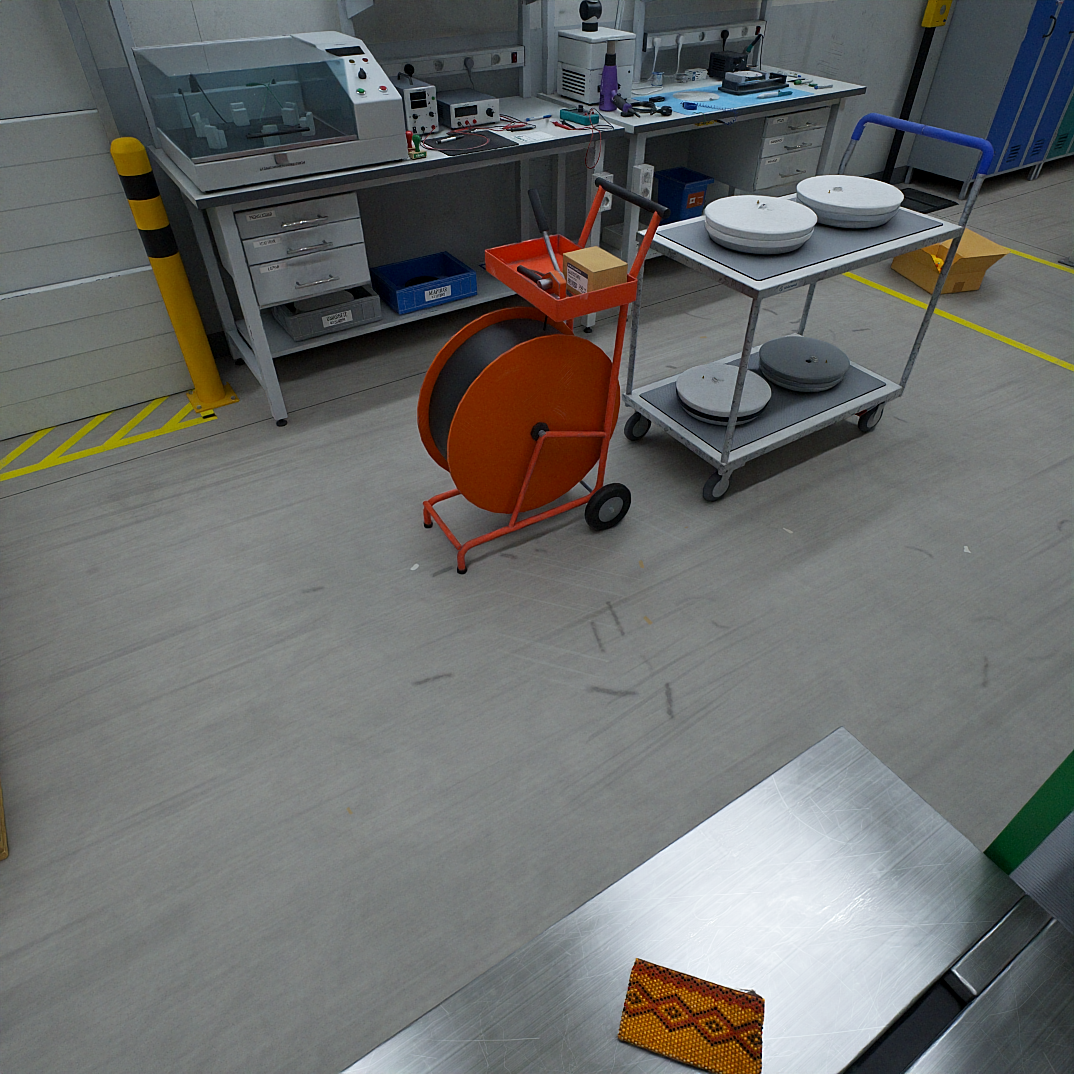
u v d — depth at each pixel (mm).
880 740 1880
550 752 1853
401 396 3138
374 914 1561
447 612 2208
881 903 849
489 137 2853
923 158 5193
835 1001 774
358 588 2283
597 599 2249
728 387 2634
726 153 3769
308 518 2534
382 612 2208
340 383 3219
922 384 3219
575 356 2097
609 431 2304
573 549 2418
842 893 857
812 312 3759
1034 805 832
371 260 3528
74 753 1849
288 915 1559
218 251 2976
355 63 2518
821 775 970
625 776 1803
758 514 2554
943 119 4988
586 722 1919
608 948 812
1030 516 2548
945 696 1982
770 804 940
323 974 1475
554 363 2072
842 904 848
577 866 1638
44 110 2466
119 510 2565
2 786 1781
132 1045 1385
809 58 4286
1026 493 2644
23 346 2739
